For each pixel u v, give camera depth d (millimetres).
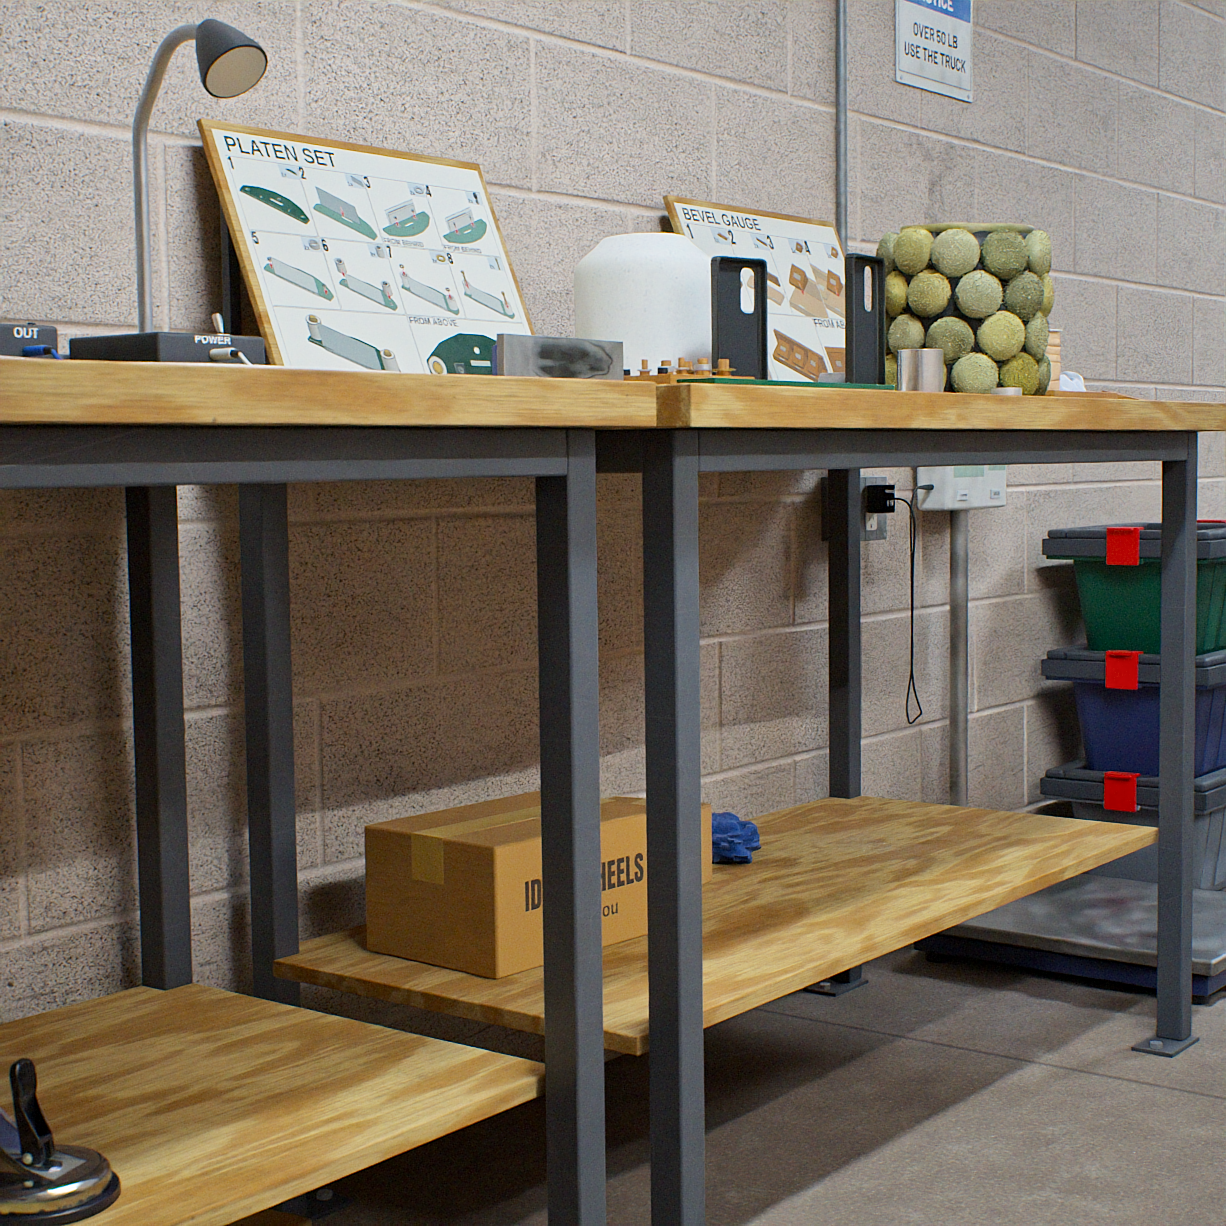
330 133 2256
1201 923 3170
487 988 2007
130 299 2042
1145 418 2486
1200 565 3552
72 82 1975
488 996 1977
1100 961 3060
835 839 2759
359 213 2215
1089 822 2861
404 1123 1603
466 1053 1789
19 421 1168
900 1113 2510
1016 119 3612
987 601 3604
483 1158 2369
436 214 2321
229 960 2186
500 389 1508
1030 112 3657
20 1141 1436
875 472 3261
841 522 3053
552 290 2581
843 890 2436
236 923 2192
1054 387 2608
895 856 2638
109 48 2009
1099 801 3647
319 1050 1804
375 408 1402
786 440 1905
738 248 2826
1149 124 4090
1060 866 2561
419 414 1438
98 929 2043
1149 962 2994
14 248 1929
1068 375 2762
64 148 1970
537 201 2550
